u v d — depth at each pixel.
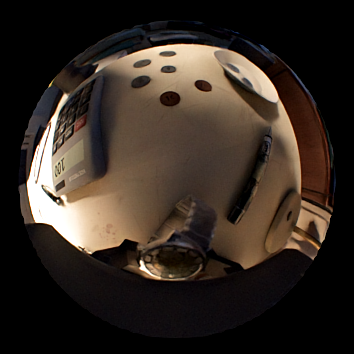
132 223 0.097
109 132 0.085
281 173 0.100
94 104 0.066
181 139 0.090
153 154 0.090
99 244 0.099
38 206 0.082
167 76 0.080
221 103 0.087
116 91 0.078
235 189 0.098
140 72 0.076
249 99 0.086
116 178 0.091
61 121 0.059
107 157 0.088
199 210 0.062
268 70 0.081
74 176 0.069
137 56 0.068
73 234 0.096
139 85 0.078
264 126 0.091
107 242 0.099
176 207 0.097
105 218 0.095
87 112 0.065
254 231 0.108
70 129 0.062
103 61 0.148
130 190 0.093
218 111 0.088
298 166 0.103
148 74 0.078
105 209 0.094
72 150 0.067
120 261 0.056
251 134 0.092
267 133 0.093
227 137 0.092
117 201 0.094
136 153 0.089
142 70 0.076
